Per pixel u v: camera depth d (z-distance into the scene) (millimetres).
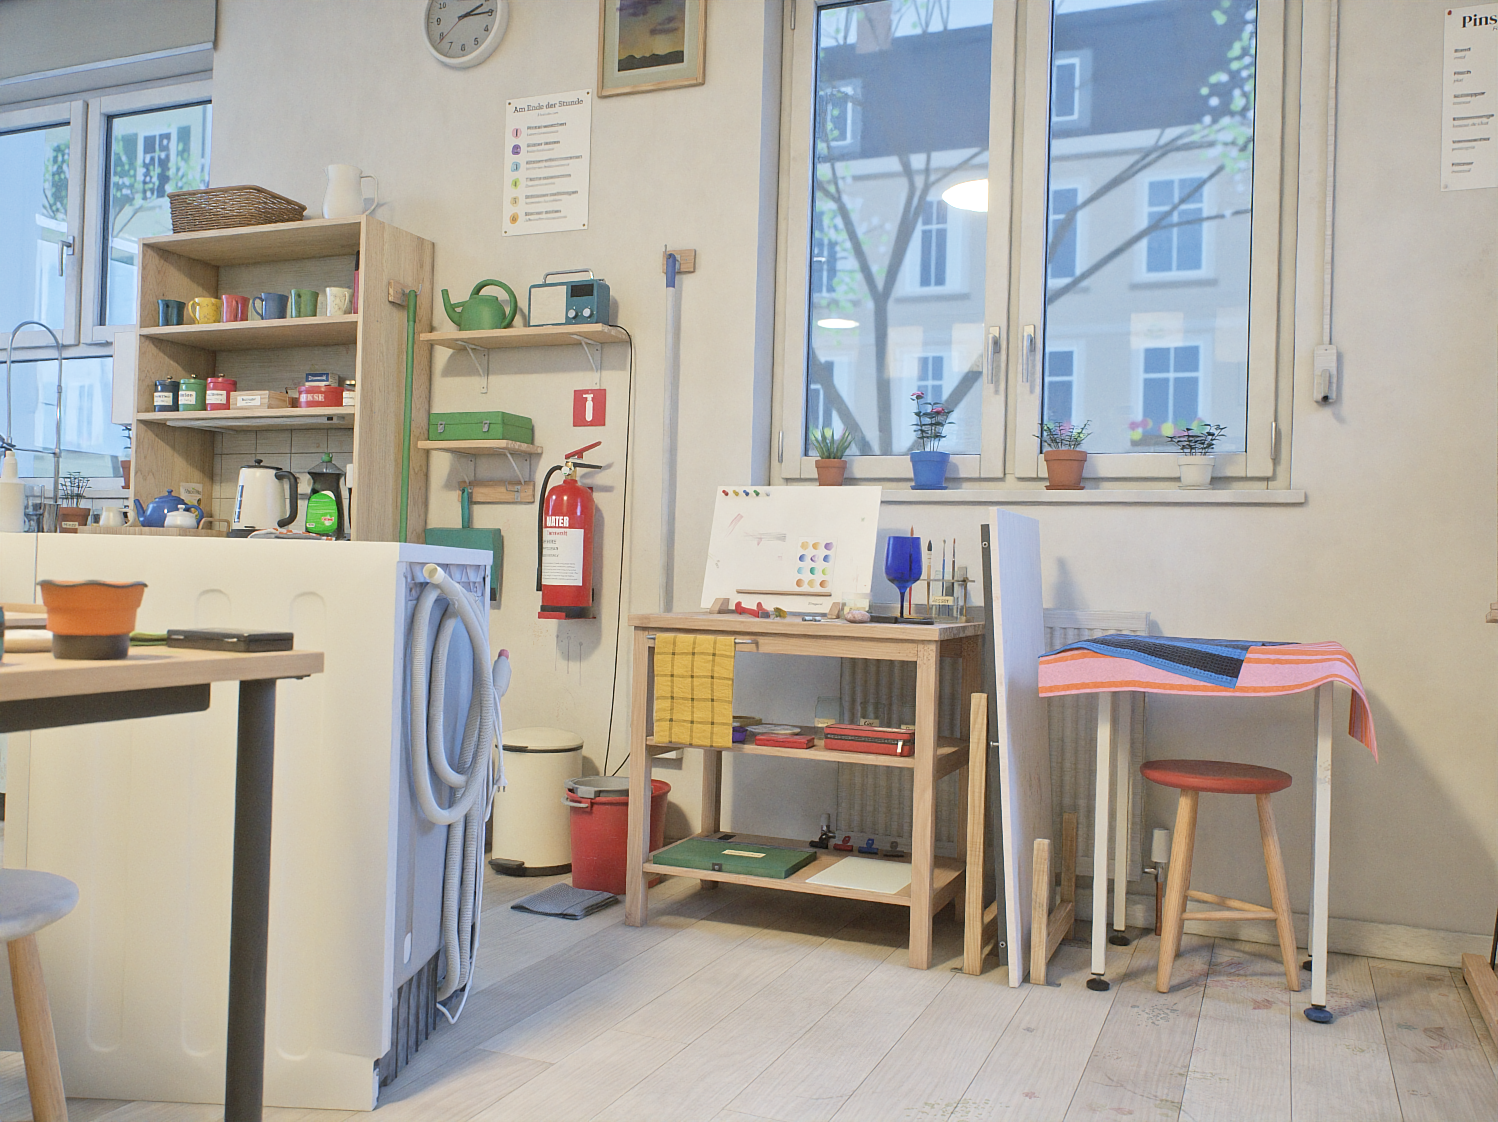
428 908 2217
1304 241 3063
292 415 3845
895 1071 2194
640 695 3049
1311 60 3065
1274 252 3196
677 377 3703
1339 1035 2436
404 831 2064
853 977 2704
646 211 3753
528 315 3755
